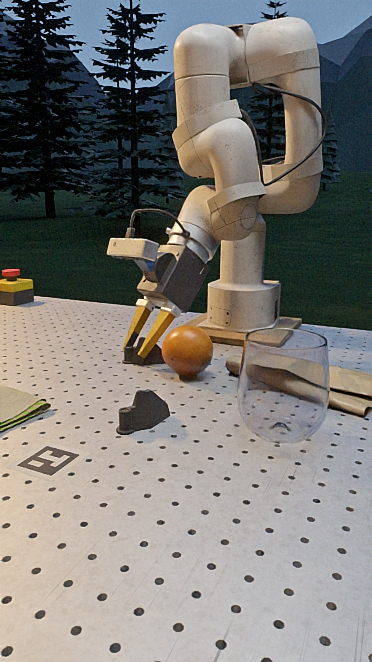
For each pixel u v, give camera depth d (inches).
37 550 12.55
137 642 9.92
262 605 10.87
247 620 10.47
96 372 26.05
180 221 28.18
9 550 12.54
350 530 13.42
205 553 12.49
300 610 10.74
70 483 15.60
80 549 12.60
